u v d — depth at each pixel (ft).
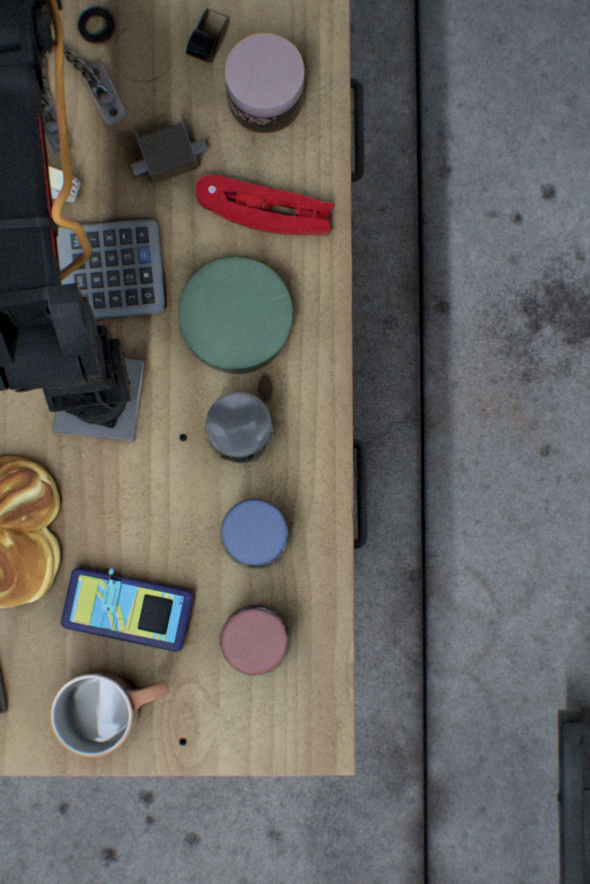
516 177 8.185
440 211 8.163
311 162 5.294
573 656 7.960
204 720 5.118
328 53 5.330
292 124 5.305
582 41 8.259
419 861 7.855
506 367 8.092
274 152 5.295
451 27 8.256
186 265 5.256
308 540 5.177
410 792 7.886
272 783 7.881
